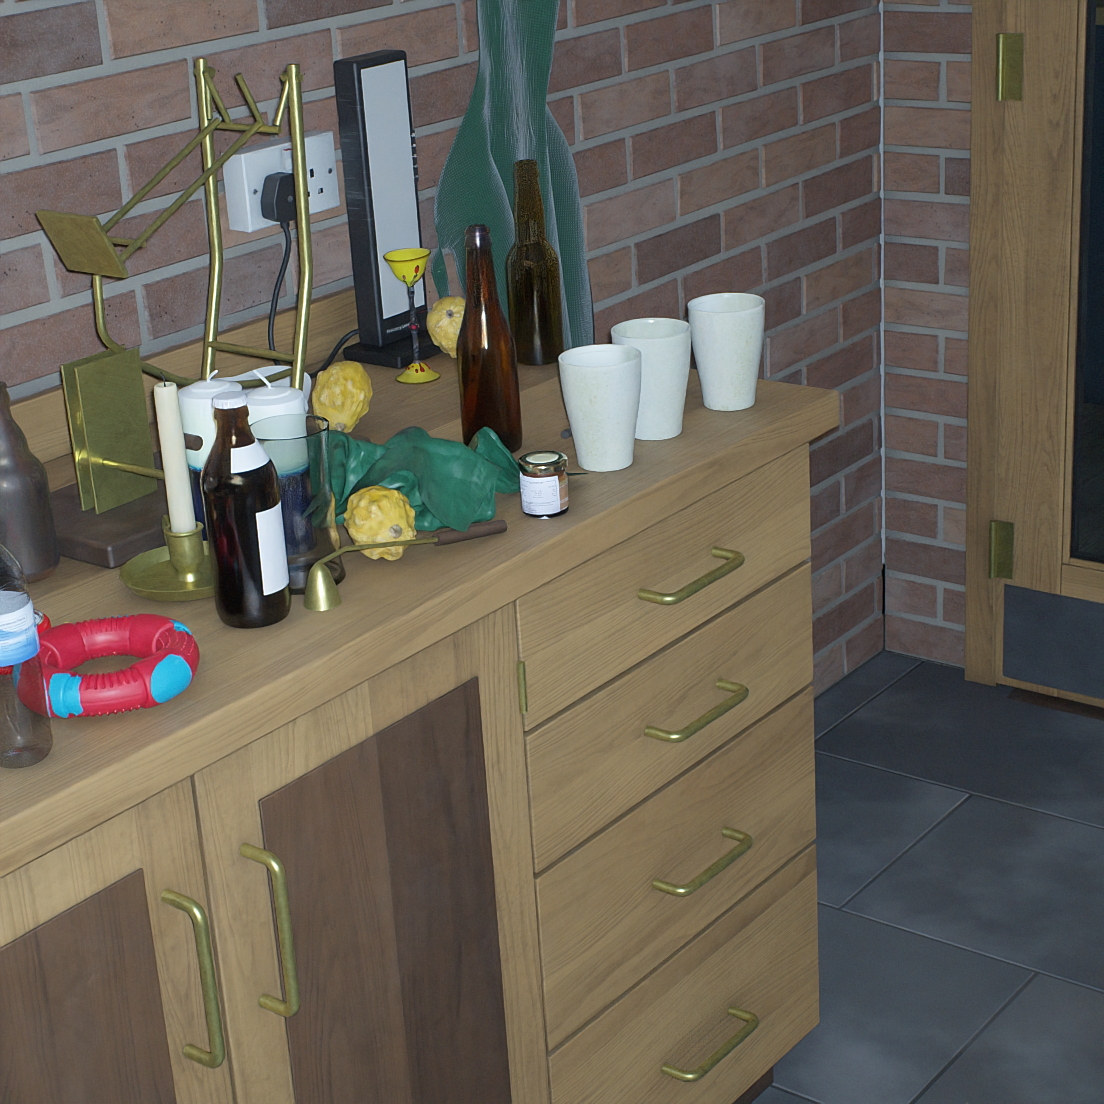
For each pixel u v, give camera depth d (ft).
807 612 7.738
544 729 6.558
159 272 7.602
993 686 12.014
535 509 6.425
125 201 7.421
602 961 7.055
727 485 7.000
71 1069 5.211
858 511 12.014
